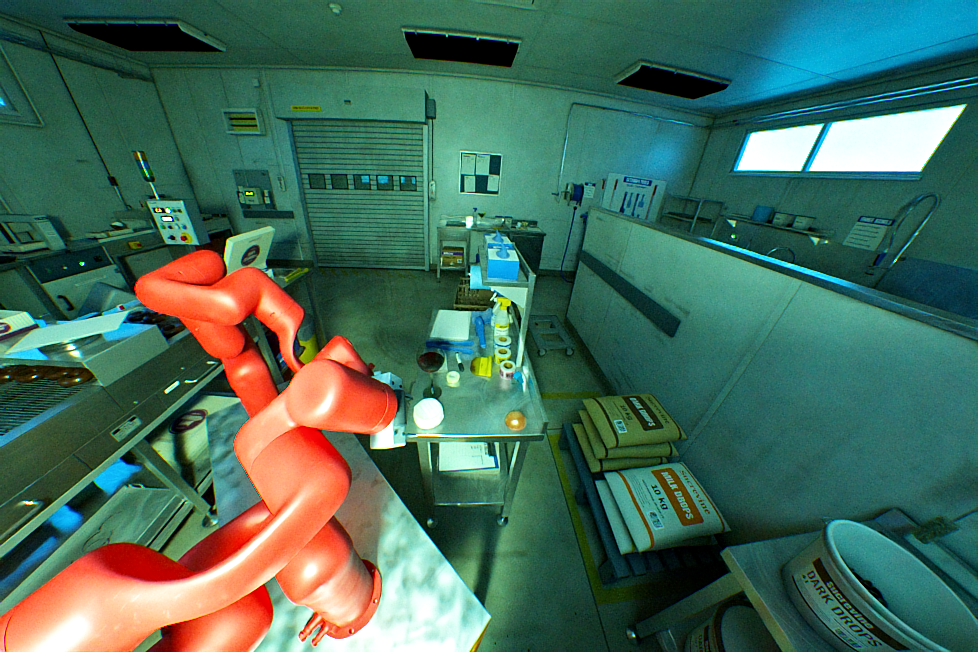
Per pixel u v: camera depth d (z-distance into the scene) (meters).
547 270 4.857
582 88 3.473
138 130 2.961
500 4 1.839
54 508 0.631
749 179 3.254
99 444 0.740
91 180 2.560
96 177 2.601
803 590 0.469
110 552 0.164
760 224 3.125
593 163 4.015
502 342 1.281
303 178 3.800
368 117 3.277
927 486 0.557
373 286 3.908
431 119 3.607
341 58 2.952
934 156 1.746
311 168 3.745
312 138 3.550
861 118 2.158
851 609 0.394
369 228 4.245
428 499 1.130
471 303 2.432
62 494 0.649
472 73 3.313
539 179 4.101
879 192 2.047
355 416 0.280
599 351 2.416
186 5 1.871
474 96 3.502
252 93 3.255
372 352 2.523
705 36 1.913
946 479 0.530
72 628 0.131
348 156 3.708
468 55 2.609
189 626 0.231
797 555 0.520
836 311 0.766
